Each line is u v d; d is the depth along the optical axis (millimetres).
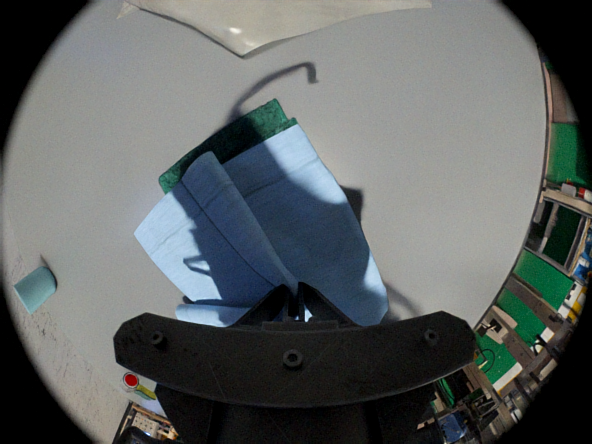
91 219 133
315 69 103
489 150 120
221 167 95
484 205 141
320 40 95
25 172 93
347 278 132
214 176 91
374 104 112
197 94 105
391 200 137
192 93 105
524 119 101
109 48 73
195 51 92
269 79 105
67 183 115
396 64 100
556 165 787
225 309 125
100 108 96
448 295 182
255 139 110
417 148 123
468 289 184
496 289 196
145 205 131
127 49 79
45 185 110
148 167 121
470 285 181
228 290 127
